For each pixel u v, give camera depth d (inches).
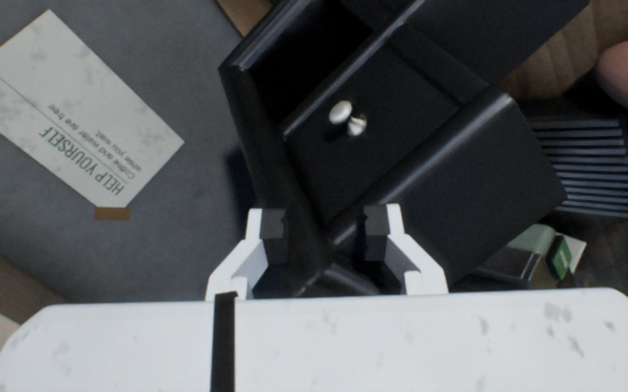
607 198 17.97
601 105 15.62
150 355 4.89
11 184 17.58
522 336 4.86
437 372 4.64
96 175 19.44
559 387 4.48
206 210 23.06
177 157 21.81
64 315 5.28
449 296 5.28
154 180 21.19
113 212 20.02
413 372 4.65
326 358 4.79
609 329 4.86
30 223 18.11
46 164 18.19
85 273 19.62
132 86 20.14
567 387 4.48
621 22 14.17
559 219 23.53
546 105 17.31
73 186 18.90
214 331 4.95
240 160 24.05
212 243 23.46
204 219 23.04
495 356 4.72
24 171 17.81
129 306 5.36
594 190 18.05
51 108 18.11
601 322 4.92
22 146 17.61
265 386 4.62
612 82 13.79
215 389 4.38
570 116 16.24
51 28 17.85
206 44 22.19
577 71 16.37
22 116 17.51
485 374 4.60
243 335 5.01
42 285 17.57
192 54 21.78
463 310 5.10
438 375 4.62
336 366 4.73
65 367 4.83
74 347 4.99
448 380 4.58
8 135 17.28
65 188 18.80
